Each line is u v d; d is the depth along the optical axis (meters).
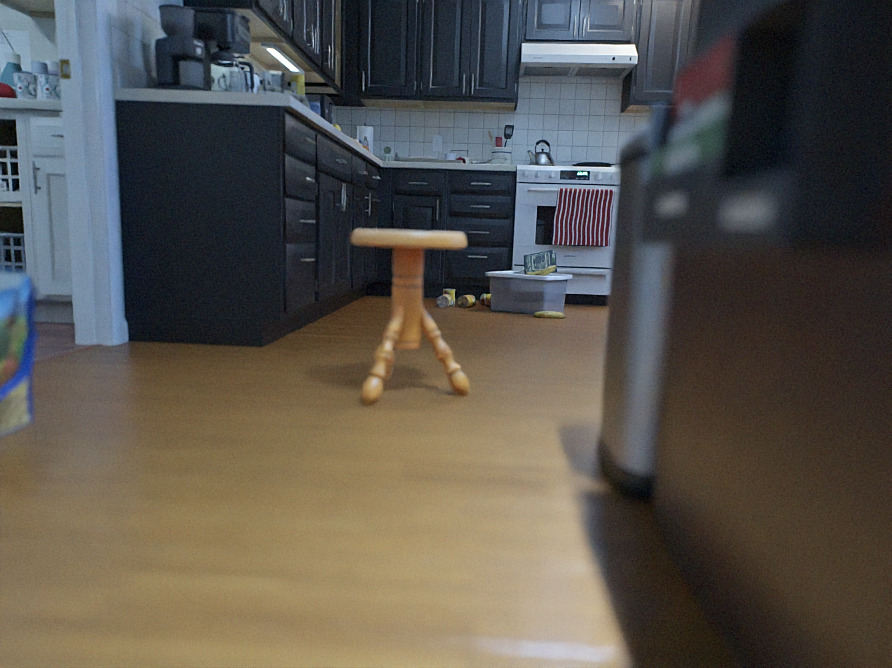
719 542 0.788
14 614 0.770
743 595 0.714
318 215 2.913
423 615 0.789
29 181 2.790
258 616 0.776
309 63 3.802
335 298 3.717
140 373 2.007
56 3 2.282
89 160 2.350
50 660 0.692
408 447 1.399
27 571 0.863
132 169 2.448
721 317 0.811
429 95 4.682
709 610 0.813
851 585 0.515
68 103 2.325
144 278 2.506
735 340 0.763
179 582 0.845
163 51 2.422
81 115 2.317
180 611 0.783
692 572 0.879
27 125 2.755
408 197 4.506
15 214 3.353
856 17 0.479
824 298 0.571
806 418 0.593
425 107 5.002
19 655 0.700
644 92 4.592
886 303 0.485
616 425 1.213
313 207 2.822
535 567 0.912
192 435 1.432
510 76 4.630
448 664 0.702
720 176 0.660
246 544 0.950
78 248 2.400
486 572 0.893
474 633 0.758
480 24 4.599
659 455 1.058
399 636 0.747
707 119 0.741
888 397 0.478
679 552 0.937
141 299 2.519
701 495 0.855
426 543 0.970
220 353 2.364
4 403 1.422
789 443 0.623
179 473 1.213
